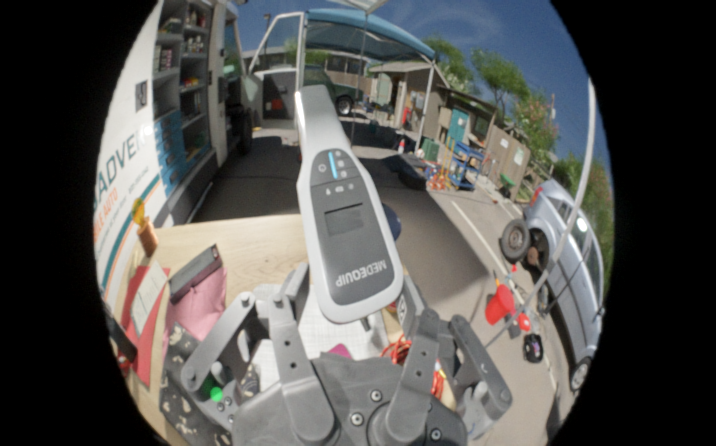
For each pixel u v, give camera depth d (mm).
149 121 327
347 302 98
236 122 2467
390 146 4650
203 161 1342
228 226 447
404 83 6153
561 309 807
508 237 2003
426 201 2705
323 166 134
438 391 227
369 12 1573
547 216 1289
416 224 2196
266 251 418
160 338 139
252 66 2156
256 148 3317
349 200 126
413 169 3180
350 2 1416
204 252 327
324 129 150
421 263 1719
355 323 331
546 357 682
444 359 75
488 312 1241
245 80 2311
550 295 1403
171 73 469
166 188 743
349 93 6371
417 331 71
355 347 295
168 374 99
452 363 71
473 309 1348
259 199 2040
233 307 65
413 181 2823
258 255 403
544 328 927
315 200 122
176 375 115
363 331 321
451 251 1923
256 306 76
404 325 100
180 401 86
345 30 3706
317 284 102
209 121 1475
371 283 105
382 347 301
